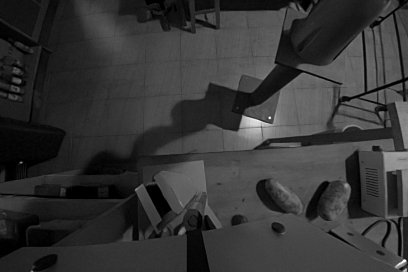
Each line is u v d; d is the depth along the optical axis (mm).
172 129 1016
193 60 1100
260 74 1079
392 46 1129
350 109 1033
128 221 275
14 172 846
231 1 1192
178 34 1138
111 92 1063
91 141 1004
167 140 1003
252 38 1130
